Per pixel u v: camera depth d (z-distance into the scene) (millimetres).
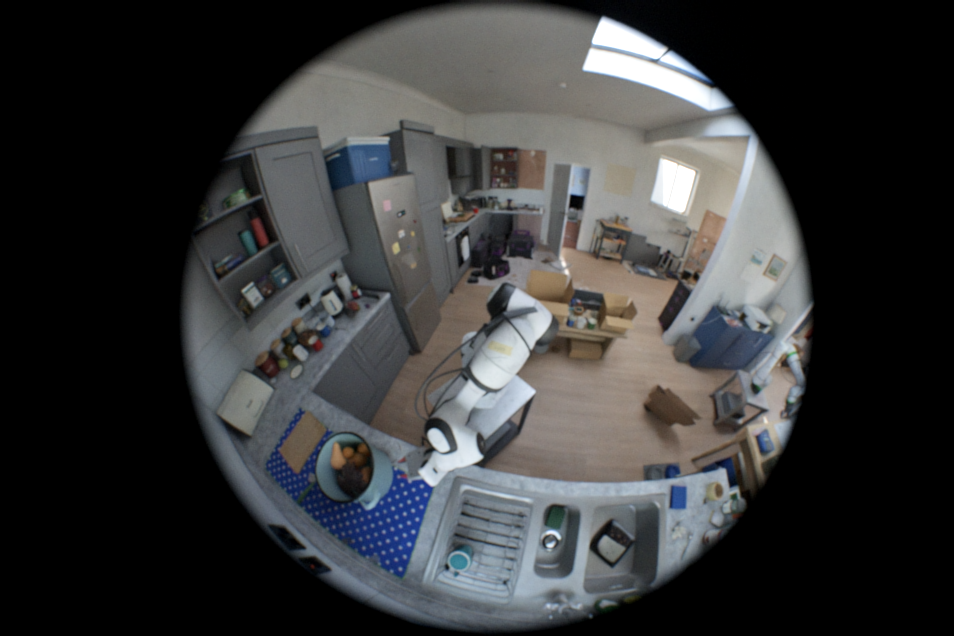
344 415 794
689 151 2275
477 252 3538
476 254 3572
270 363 854
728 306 1602
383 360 1666
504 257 4173
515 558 391
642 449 1331
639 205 3510
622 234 3695
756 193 755
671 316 2307
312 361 1027
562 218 3711
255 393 667
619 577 319
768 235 893
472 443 453
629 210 3665
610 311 2003
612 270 3874
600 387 1883
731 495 444
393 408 1712
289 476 482
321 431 688
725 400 1311
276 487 413
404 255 1616
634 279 3627
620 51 742
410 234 1633
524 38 687
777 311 1069
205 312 442
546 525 539
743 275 1292
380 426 1556
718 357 1697
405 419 1638
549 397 1837
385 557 354
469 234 3245
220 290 447
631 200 3505
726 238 1197
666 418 1449
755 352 1432
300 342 1091
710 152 1858
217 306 525
